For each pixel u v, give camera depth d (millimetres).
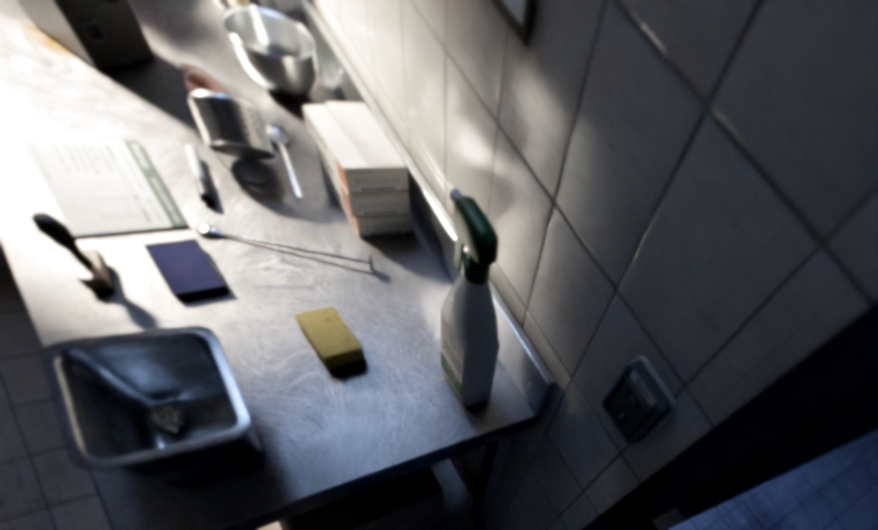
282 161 660
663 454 453
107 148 560
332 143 566
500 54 396
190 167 598
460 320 459
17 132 531
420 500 918
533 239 481
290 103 715
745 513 1944
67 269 488
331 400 536
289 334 552
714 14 240
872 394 254
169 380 442
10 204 494
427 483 937
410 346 609
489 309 454
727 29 237
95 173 541
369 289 623
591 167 364
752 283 289
